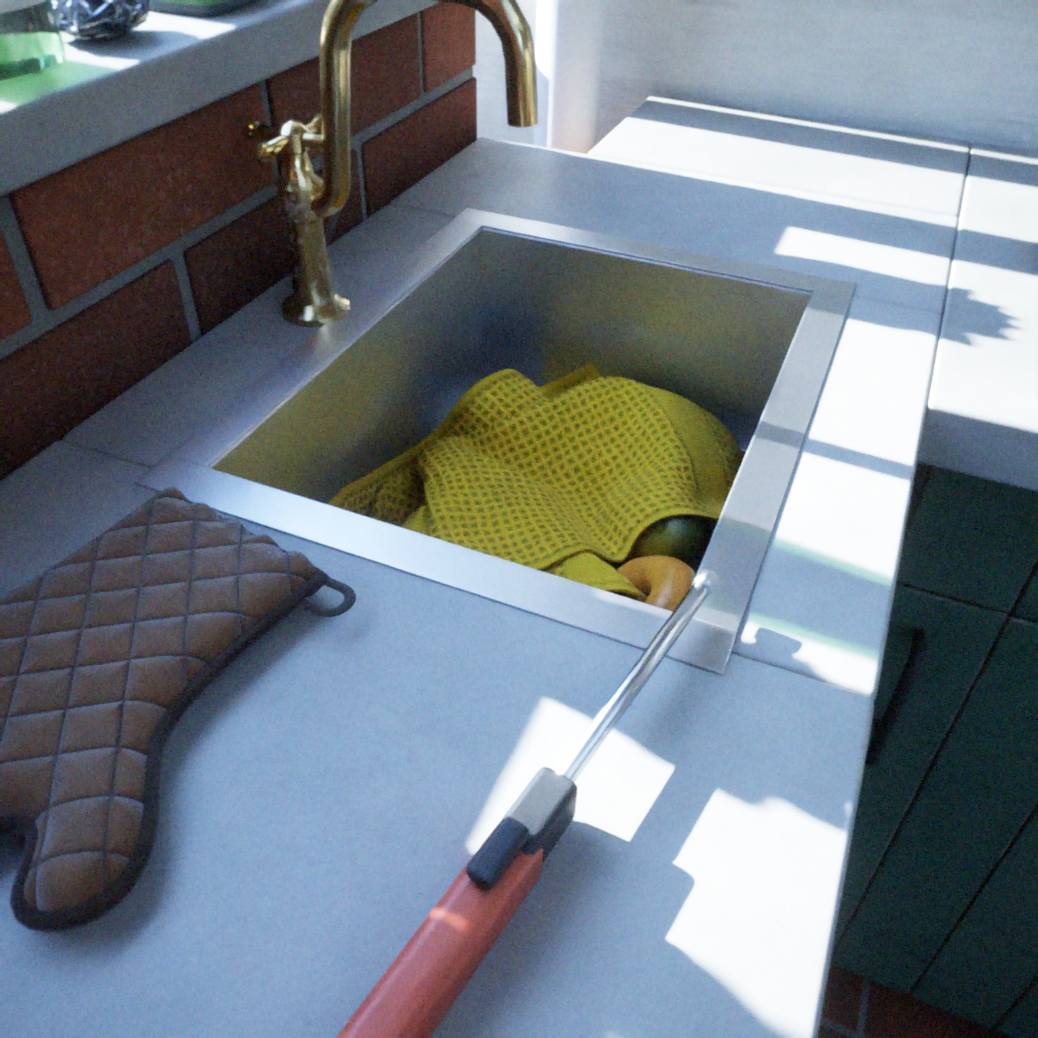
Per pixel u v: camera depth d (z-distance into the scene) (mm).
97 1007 332
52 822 359
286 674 448
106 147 555
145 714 401
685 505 714
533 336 898
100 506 540
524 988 339
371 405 745
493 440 812
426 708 435
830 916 363
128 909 359
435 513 719
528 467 810
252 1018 330
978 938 1033
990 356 690
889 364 679
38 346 561
